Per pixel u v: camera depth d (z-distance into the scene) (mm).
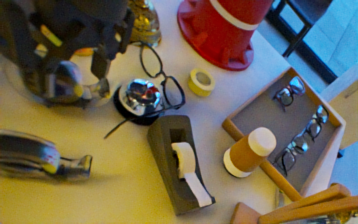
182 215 377
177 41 518
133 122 391
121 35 319
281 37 2369
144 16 432
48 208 296
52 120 335
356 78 1646
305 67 2391
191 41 525
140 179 365
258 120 545
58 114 342
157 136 359
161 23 514
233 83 561
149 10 436
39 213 290
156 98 388
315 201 315
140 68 443
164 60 479
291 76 687
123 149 370
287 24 2327
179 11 541
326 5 1870
